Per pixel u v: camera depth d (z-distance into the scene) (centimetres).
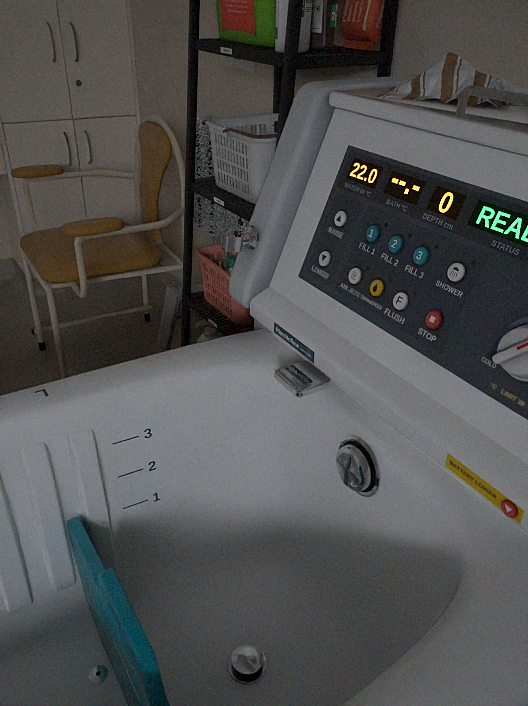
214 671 103.8
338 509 104.4
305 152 104.6
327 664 105.2
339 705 99.3
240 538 123.1
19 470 97.1
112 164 272.5
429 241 85.6
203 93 216.2
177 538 118.7
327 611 111.5
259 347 114.8
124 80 259.5
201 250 173.7
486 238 78.7
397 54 136.9
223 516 121.3
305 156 105.0
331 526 107.4
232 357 111.4
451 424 79.5
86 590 106.1
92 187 272.3
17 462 96.5
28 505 100.3
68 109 252.8
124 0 246.3
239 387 110.1
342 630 108.4
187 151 160.4
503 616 66.8
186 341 186.3
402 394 85.6
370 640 103.4
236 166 148.2
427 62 130.5
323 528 109.9
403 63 136.1
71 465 101.8
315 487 109.3
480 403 77.6
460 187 82.4
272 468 117.2
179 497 115.9
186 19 213.0
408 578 91.7
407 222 88.9
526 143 73.4
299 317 104.4
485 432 76.8
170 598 115.2
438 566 84.2
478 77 94.5
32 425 95.7
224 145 149.8
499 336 76.1
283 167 106.1
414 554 89.4
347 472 95.1
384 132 94.3
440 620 67.0
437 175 85.5
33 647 106.1
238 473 118.5
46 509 100.7
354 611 106.1
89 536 107.8
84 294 187.2
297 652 107.0
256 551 122.9
